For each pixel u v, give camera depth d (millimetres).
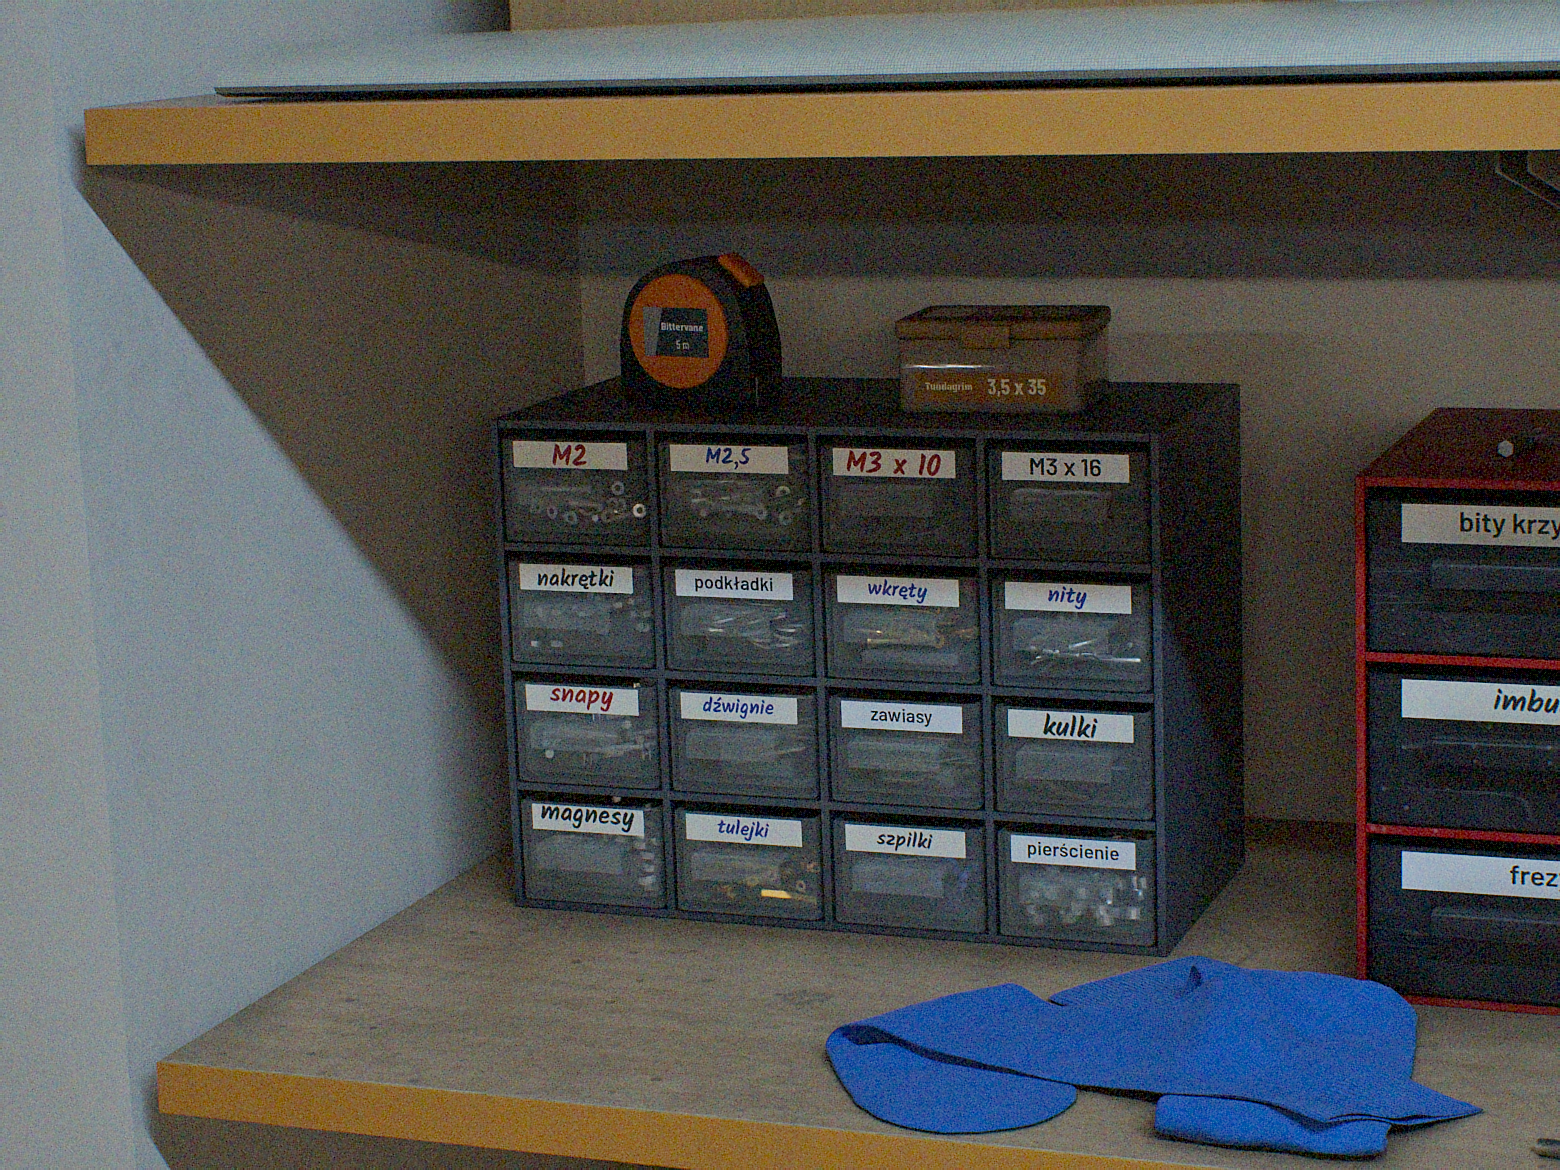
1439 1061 1261
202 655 1362
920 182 1624
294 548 1431
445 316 1558
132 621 1311
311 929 1457
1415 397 1558
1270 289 1573
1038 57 1123
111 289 1289
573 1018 1348
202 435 1356
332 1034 1340
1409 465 1315
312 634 1449
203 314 1354
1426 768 1305
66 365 1267
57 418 1273
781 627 1442
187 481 1346
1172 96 1094
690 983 1388
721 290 1458
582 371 1706
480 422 1597
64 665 1294
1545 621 1277
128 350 1302
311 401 1441
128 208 1298
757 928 1461
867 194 1635
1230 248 1576
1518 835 1299
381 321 1498
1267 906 1465
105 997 1317
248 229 1385
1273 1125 1171
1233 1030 1261
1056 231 1605
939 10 1403
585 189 1689
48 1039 1331
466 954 1439
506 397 1623
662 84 1173
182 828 1352
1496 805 1297
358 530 1485
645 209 1679
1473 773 1298
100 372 1283
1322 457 1579
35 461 1280
